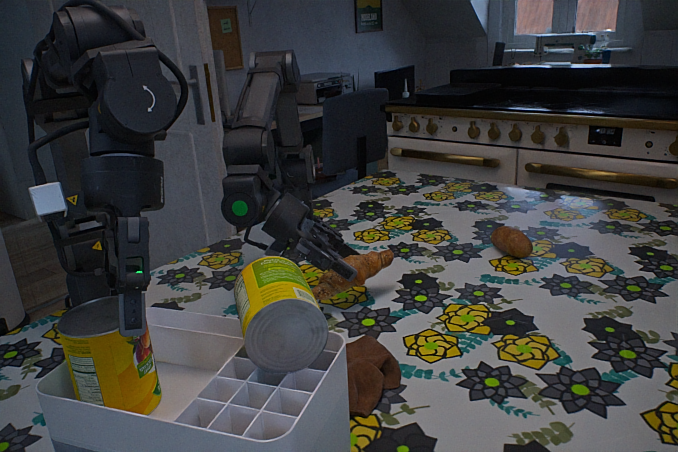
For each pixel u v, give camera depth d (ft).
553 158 6.000
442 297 3.072
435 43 16.526
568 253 3.518
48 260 10.704
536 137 5.953
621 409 2.140
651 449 1.940
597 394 2.231
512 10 15.140
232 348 1.891
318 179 8.732
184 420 1.532
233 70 11.027
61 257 2.813
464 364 2.475
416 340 2.681
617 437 2.004
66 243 2.827
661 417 2.086
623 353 2.481
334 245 3.127
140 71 1.534
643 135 5.381
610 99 6.324
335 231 3.170
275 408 1.588
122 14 1.697
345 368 1.812
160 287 3.410
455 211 4.391
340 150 8.075
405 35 15.790
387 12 14.902
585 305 2.897
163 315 2.104
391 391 2.327
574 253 3.512
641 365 2.391
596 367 2.397
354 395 2.213
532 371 2.398
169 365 2.006
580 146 5.791
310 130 11.428
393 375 2.367
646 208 4.195
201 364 1.968
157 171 1.737
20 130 12.739
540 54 13.862
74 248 2.878
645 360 2.423
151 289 3.391
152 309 2.109
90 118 1.709
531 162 6.067
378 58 14.919
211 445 1.459
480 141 6.500
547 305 2.920
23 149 12.858
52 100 2.420
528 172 6.214
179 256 7.667
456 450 1.991
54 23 1.695
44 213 1.531
